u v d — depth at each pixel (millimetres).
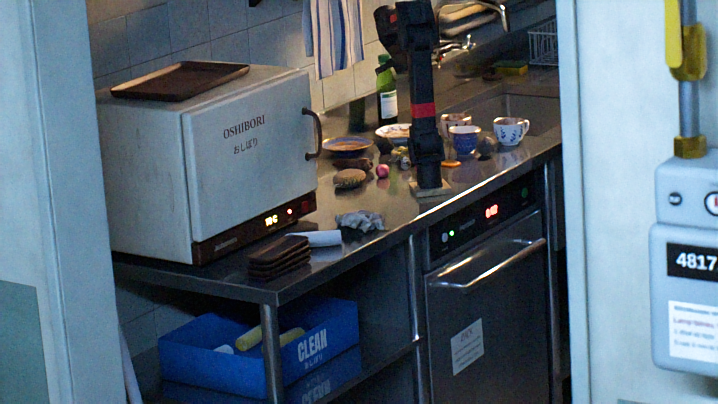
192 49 4466
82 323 3113
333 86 4969
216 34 4540
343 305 4286
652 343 2262
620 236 2412
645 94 2350
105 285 3158
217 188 3925
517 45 5752
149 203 3951
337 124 4951
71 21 3059
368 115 5074
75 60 3071
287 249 3850
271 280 3821
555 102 5374
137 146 3940
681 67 2209
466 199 4363
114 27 4228
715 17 2271
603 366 2465
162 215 3935
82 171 3097
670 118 2335
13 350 3181
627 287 2420
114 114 3962
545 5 5943
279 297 3758
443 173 4539
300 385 4036
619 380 2454
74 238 3088
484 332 4556
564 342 5113
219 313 4303
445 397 4415
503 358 4644
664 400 2418
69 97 3063
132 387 3352
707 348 2211
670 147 2343
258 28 4681
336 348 4189
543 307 4809
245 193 4008
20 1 2984
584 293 2449
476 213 4491
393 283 4368
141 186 3956
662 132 2346
